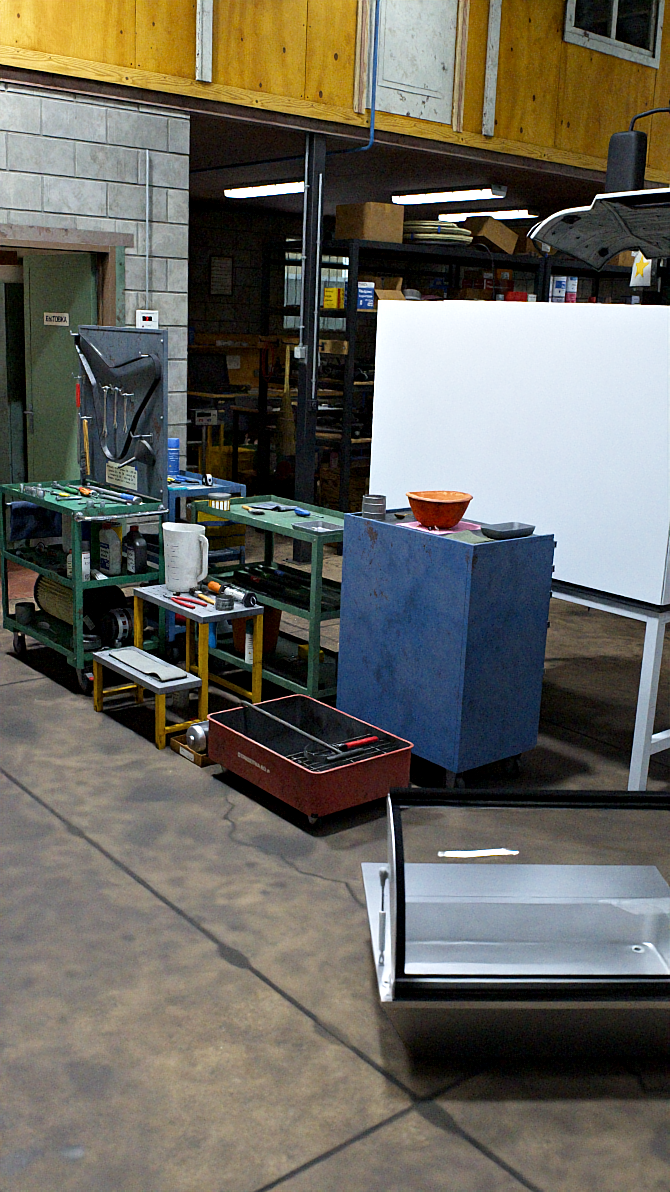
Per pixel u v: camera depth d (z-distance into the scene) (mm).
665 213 5847
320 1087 2516
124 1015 2747
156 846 3630
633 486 3922
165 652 5538
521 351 4224
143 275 6592
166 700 4996
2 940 3049
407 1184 2235
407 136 7628
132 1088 2486
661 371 3773
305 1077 2547
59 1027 2688
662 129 9303
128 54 6211
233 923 3188
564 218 6194
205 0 6400
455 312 4453
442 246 8210
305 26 6897
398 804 2688
